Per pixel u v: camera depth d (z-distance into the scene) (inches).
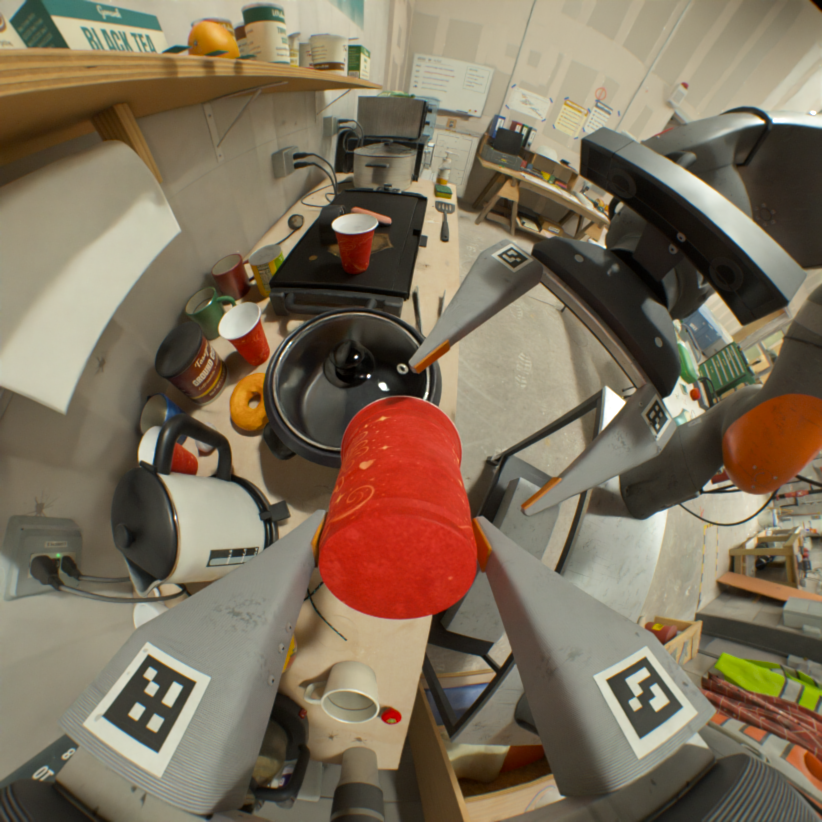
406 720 9.46
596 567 15.91
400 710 9.88
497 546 3.10
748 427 5.90
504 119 46.60
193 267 15.05
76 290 3.02
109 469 9.60
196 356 12.57
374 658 11.64
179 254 12.63
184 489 7.69
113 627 6.15
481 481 53.04
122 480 5.91
